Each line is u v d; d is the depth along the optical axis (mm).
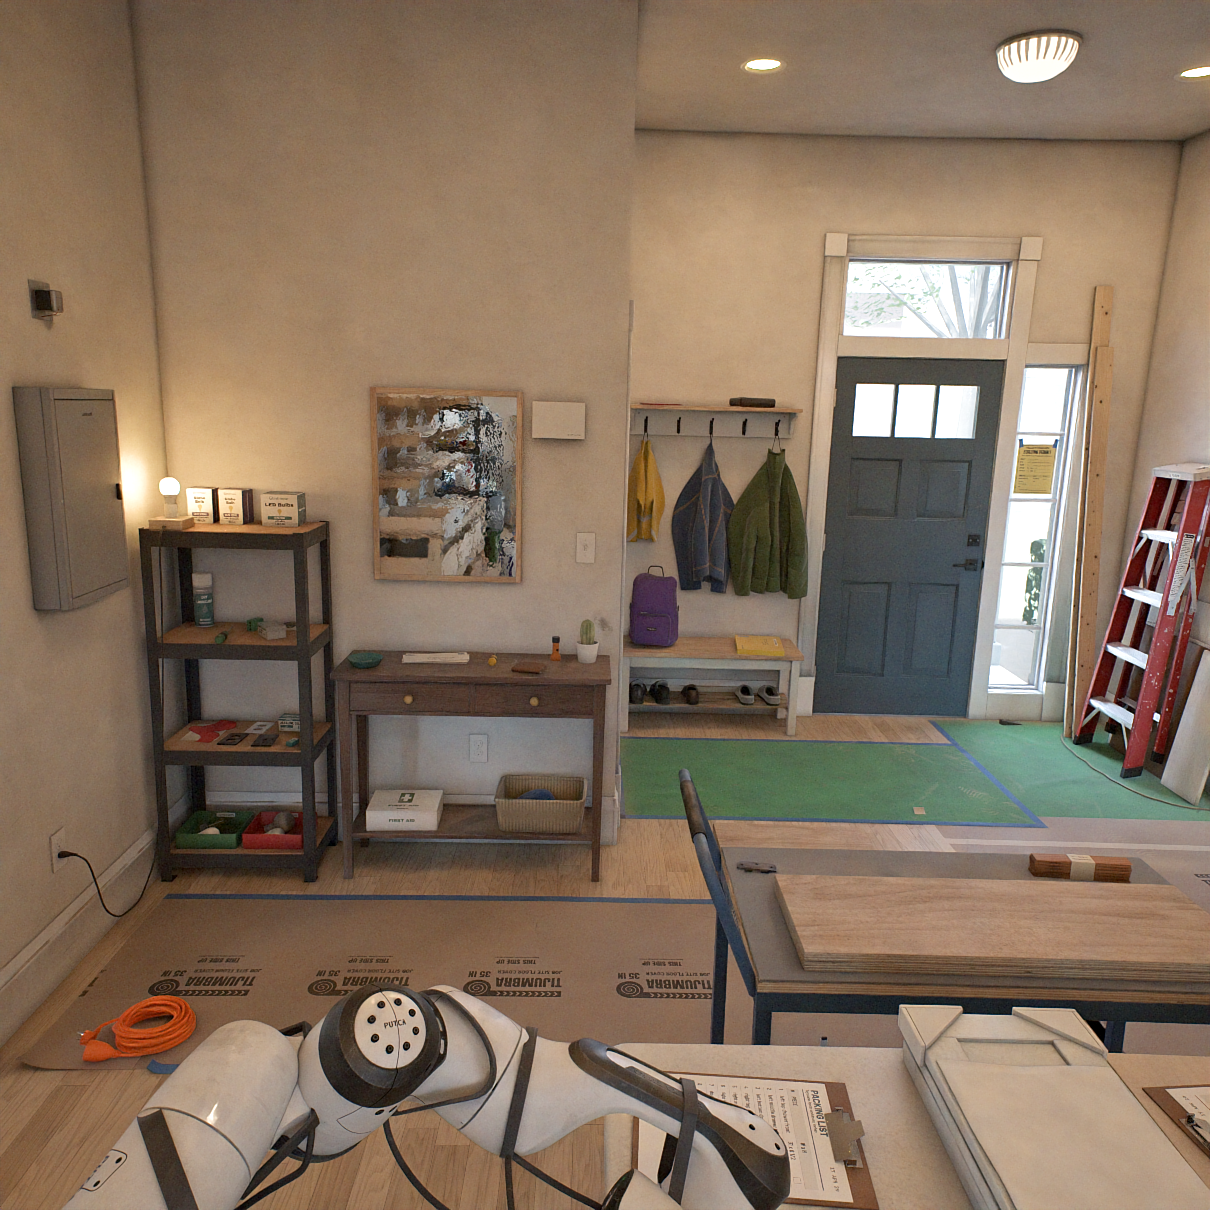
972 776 4779
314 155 3406
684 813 4243
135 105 3341
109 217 3168
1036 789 4642
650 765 4789
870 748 5122
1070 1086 1378
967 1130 1291
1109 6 3420
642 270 5141
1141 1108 1345
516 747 3855
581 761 3872
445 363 3553
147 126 3380
